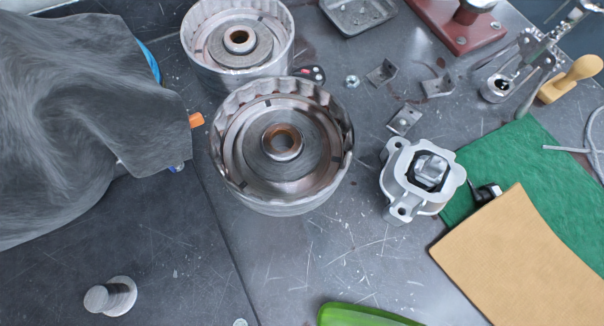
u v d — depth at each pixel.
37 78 0.245
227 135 0.387
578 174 0.399
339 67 0.470
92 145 0.301
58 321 0.311
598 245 0.362
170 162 0.345
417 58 0.480
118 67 0.313
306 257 0.355
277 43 0.461
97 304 0.282
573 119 0.438
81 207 0.329
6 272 0.329
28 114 0.252
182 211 0.359
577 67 0.399
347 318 0.294
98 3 0.397
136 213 0.357
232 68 0.417
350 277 0.347
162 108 0.289
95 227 0.350
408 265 0.353
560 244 0.357
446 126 0.430
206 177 0.393
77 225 0.350
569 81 0.422
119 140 0.283
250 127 0.376
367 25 0.477
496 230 0.355
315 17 0.512
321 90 0.370
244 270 0.348
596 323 0.325
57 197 0.305
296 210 0.340
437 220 0.375
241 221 0.371
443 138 0.422
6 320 0.310
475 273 0.344
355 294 0.340
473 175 0.396
